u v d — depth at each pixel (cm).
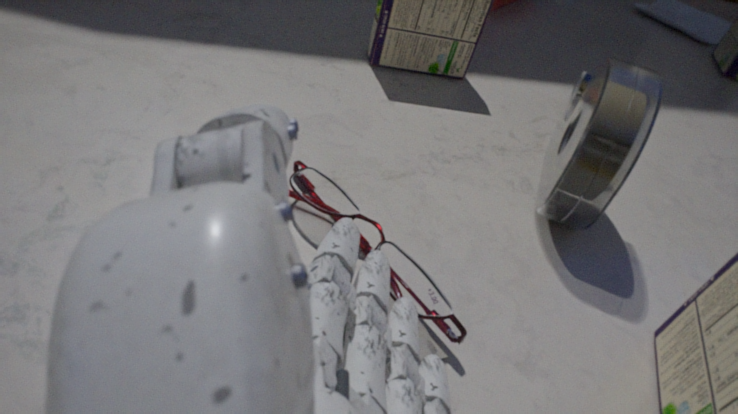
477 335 23.5
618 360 24.3
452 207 30.3
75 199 24.2
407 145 34.3
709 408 19.3
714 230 35.0
